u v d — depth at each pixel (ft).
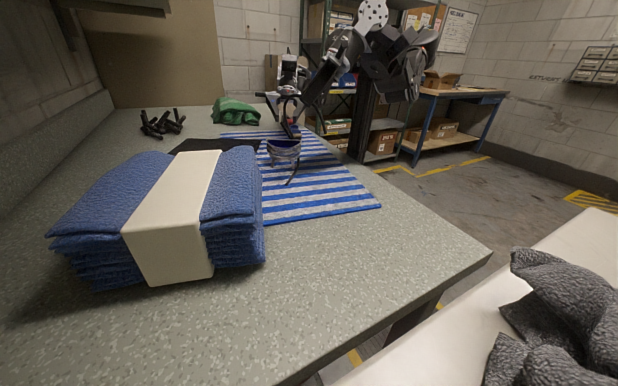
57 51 2.015
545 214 6.462
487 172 8.759
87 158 1.696
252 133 2.373
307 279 0.898
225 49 5.934
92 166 1.594
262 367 0.641
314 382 2.322
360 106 2.797
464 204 6.674
